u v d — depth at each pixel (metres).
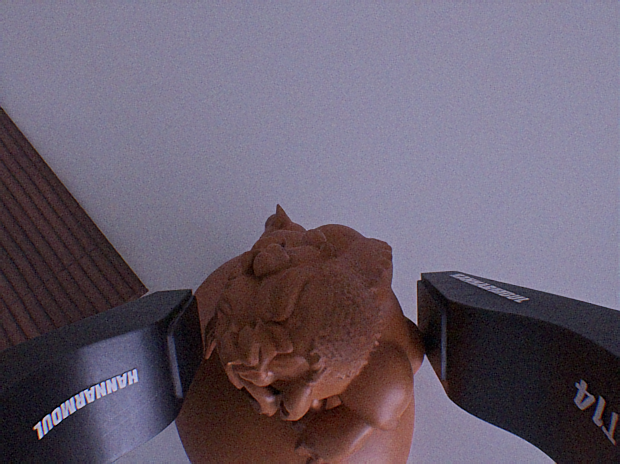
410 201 0.175
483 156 0.188
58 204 0.166
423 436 0.133
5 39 0.218
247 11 0.234
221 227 0.167
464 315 0.077
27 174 0.172
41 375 0.064
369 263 0.087
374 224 0.170
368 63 0.216
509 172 0.184
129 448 0.078
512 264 0.162
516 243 0.167
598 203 0.177
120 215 0.169
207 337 0.096
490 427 0.134
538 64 0.218
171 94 0.202
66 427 0.068
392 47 0.222
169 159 0.183
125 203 0.172
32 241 0.158
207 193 0.175
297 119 0.196
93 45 0.217
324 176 0.181
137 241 0.163
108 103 0.198
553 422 0.068
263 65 0.213
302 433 0.088
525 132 0.195
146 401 0.079
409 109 0.201
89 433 0.072
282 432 0.093
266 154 0.186
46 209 0.164
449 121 0.198
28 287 0.149
